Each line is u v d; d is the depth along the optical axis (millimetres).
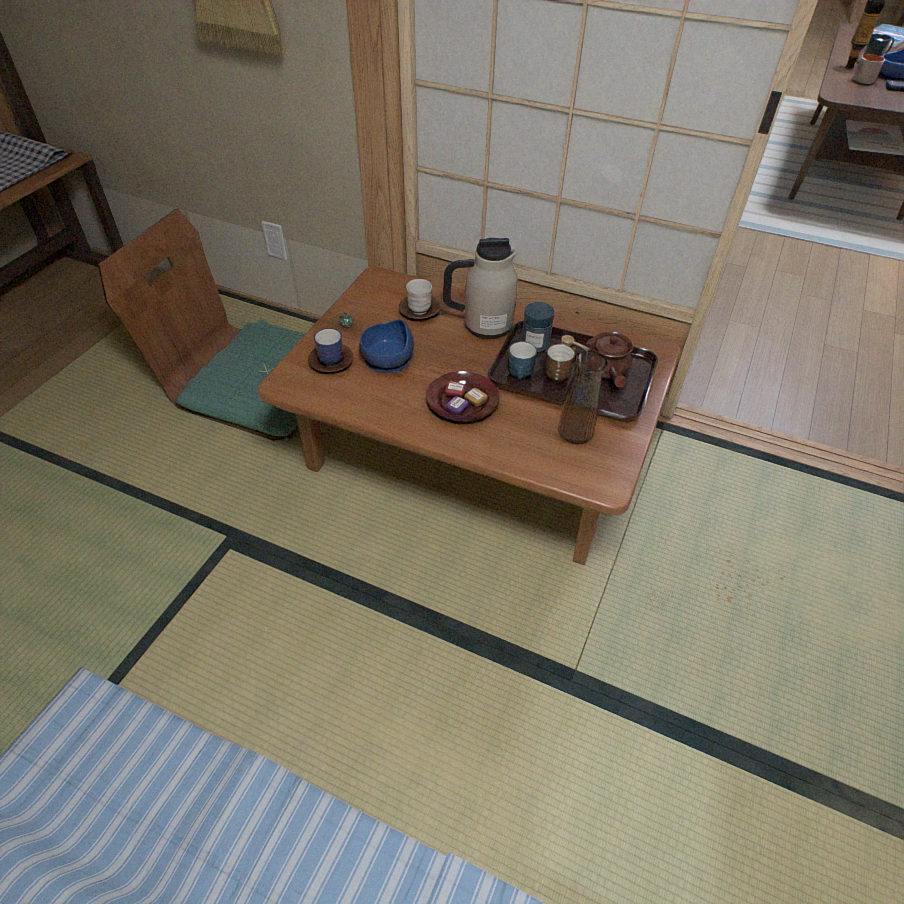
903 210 2834
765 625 1632
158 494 1882
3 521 1819
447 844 1320
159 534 1794
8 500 1865
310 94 1854
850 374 2231
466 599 1671
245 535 1792
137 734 1426
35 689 1518
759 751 1440
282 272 2340
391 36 1655
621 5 1454
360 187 1981
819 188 3043
